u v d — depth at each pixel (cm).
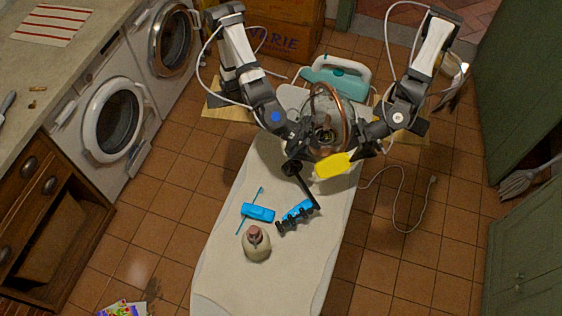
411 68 94.4
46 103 134.7
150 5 187.5
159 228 203.2
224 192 215.0
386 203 212.1
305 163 124.5
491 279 181.4
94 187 191.0
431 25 97.0
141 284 187.3
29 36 154.0
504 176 214.0
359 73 137.9
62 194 182.4
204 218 206.6
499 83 219.9
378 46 277.8
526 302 143.6
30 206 143.0
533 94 179.9
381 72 264.0
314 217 114.7
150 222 204.9
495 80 225.9
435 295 185.4
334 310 182.0
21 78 141.4
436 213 208.9
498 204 211.7
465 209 210.2
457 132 238.0
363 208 210.4
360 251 197.7
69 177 174.1
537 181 219.6
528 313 138.9
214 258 107.8
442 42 95.5
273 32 250.0
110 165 195.7
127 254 195.3
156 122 230.5
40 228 169.2
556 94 159.8
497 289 171.6
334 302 184.0
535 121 175.4
